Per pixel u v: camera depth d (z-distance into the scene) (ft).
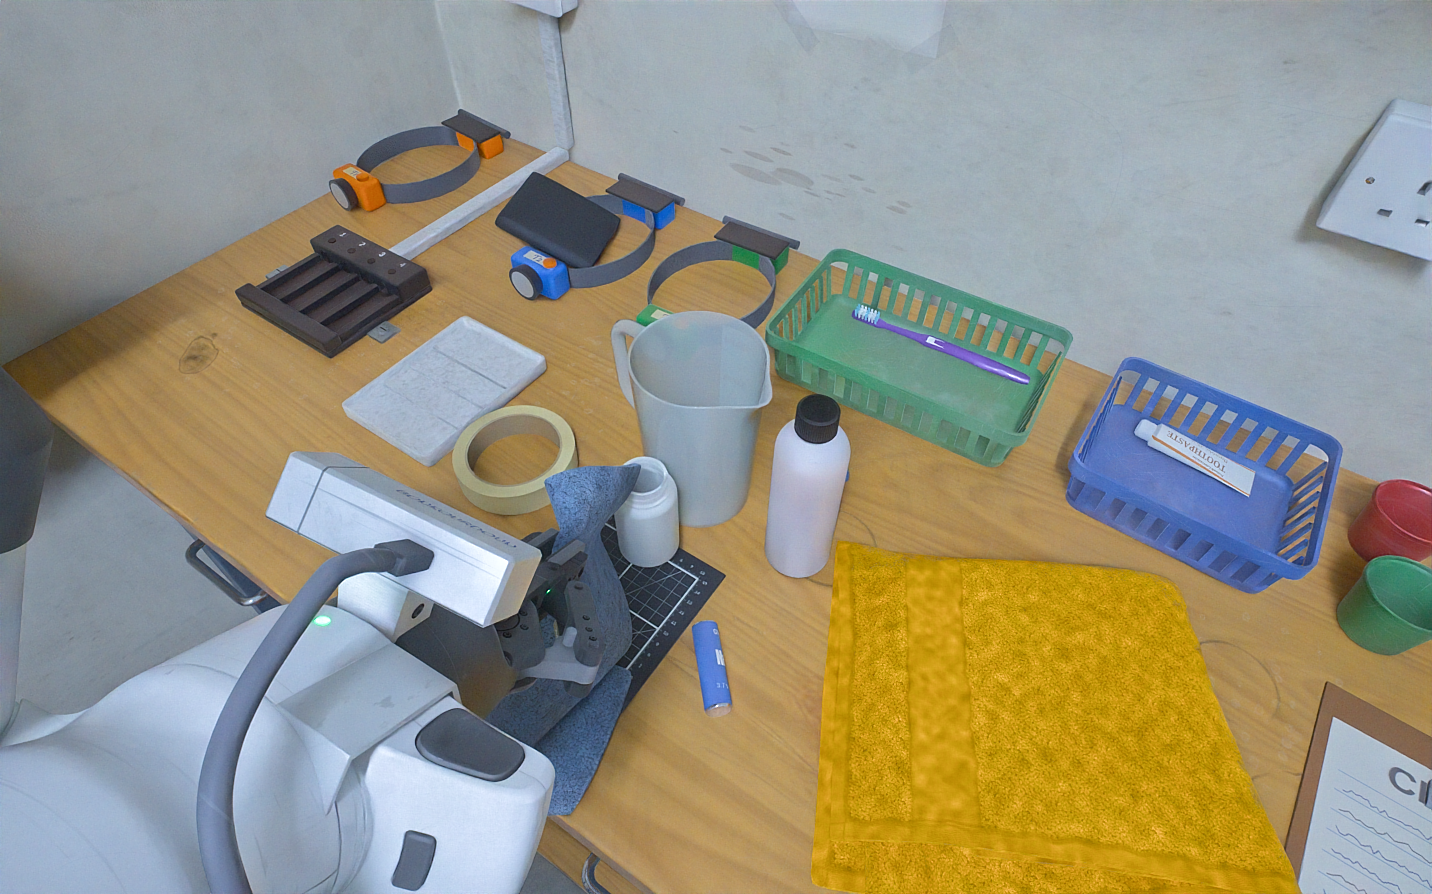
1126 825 1.506
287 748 0.695
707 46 2.642
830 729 1.707
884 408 2.279
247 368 2.436
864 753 1.625
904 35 2.248
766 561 2.008
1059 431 2.333
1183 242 2.175
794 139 2.678
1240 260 2.122
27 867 0.518
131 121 2.503
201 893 0.591
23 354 2.456
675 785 1.638
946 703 1.657
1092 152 2.162
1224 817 1.517
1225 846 1.483
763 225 2.998
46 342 2.494
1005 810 1.519
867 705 1.688
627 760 1.670
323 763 0.702
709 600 1.930
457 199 3.093
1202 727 1.636
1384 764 1.686
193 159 2.706
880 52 2.321
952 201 2.491
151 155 2.592
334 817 0.713
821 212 2.806
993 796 1.535
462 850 0.770
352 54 3.029
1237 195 2.028
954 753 1.588
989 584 1.833
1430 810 1.625
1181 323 2.321
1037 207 2.347
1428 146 1.664
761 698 1.767
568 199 2.861
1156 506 1.924
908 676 1.695
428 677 0.826
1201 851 1.479
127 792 0.589
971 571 1.852
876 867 1.495
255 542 2.013
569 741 1.664
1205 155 2.012
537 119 3.338
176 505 2.085
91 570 3.021
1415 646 1.820
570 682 1.147
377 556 0.748
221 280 2.723
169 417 2.293
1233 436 2.214
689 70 2.744
